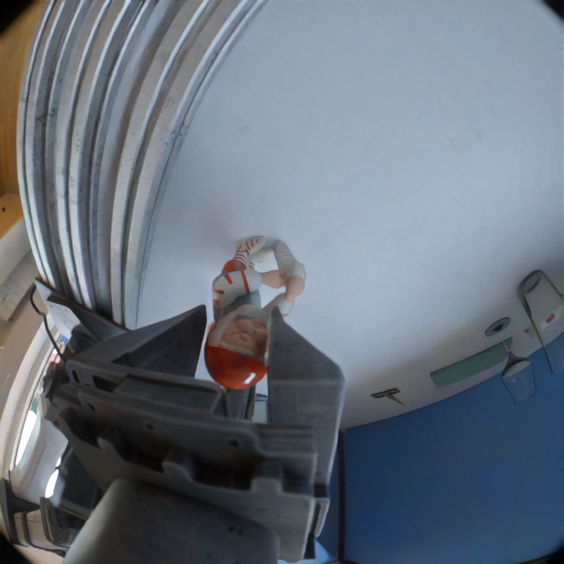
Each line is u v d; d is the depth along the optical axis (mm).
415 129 113
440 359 358
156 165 110
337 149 130
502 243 167
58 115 87
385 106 106
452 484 408
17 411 567
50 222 151
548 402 289
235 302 133
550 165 95
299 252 195
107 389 52
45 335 963
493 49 51
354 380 415
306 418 57
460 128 104
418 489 489
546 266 179
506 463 306
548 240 151
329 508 643
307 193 155
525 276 196
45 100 64
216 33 59
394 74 89
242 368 104
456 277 206
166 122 92
